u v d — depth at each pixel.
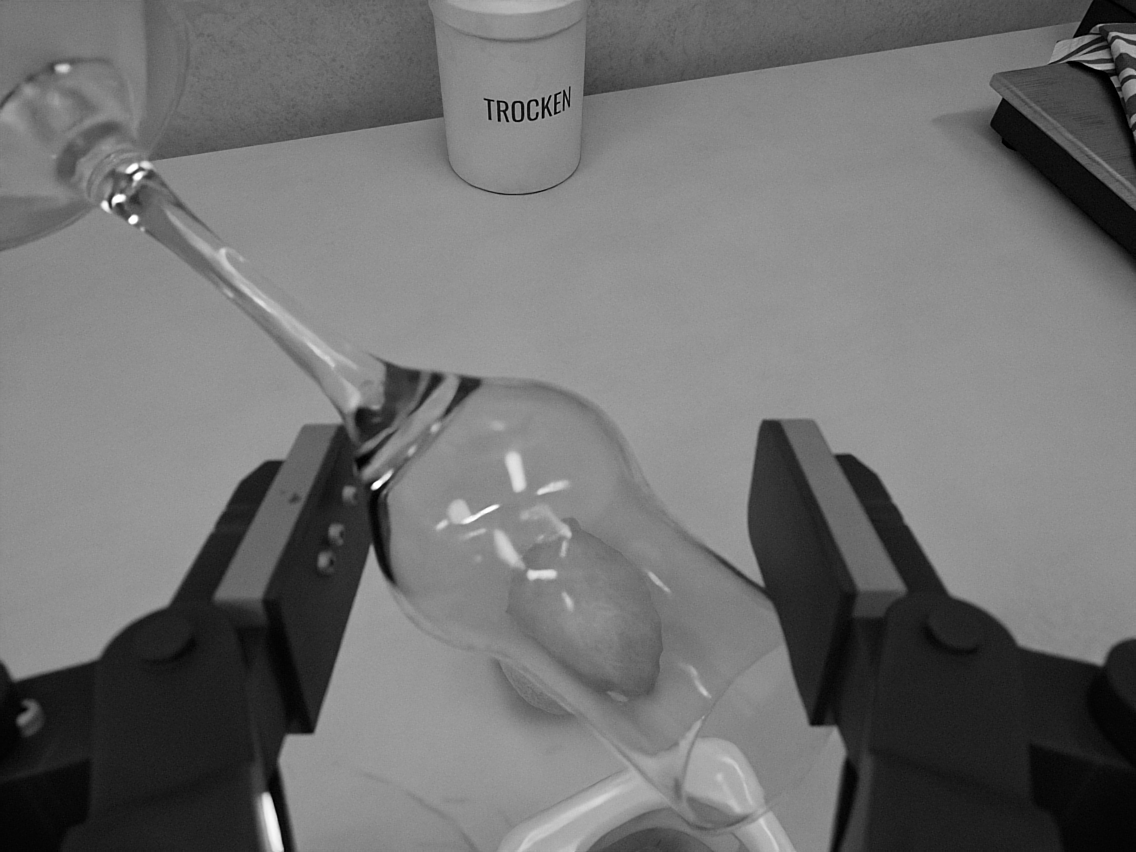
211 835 0.053
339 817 0.333
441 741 0.353
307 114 0.648
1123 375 0.502
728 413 0.474
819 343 0.512
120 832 0.053
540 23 0.497
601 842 0.222
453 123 0.572
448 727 0.357
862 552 0.086
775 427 0.108
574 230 0.575
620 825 0.214
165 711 0.067
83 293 0.521
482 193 0.599
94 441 0.448
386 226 0.572
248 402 0.469
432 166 0.618
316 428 0.108
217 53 0.591
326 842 0.327
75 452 0.443
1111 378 0.500
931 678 0.070
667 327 0.517
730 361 0.500
